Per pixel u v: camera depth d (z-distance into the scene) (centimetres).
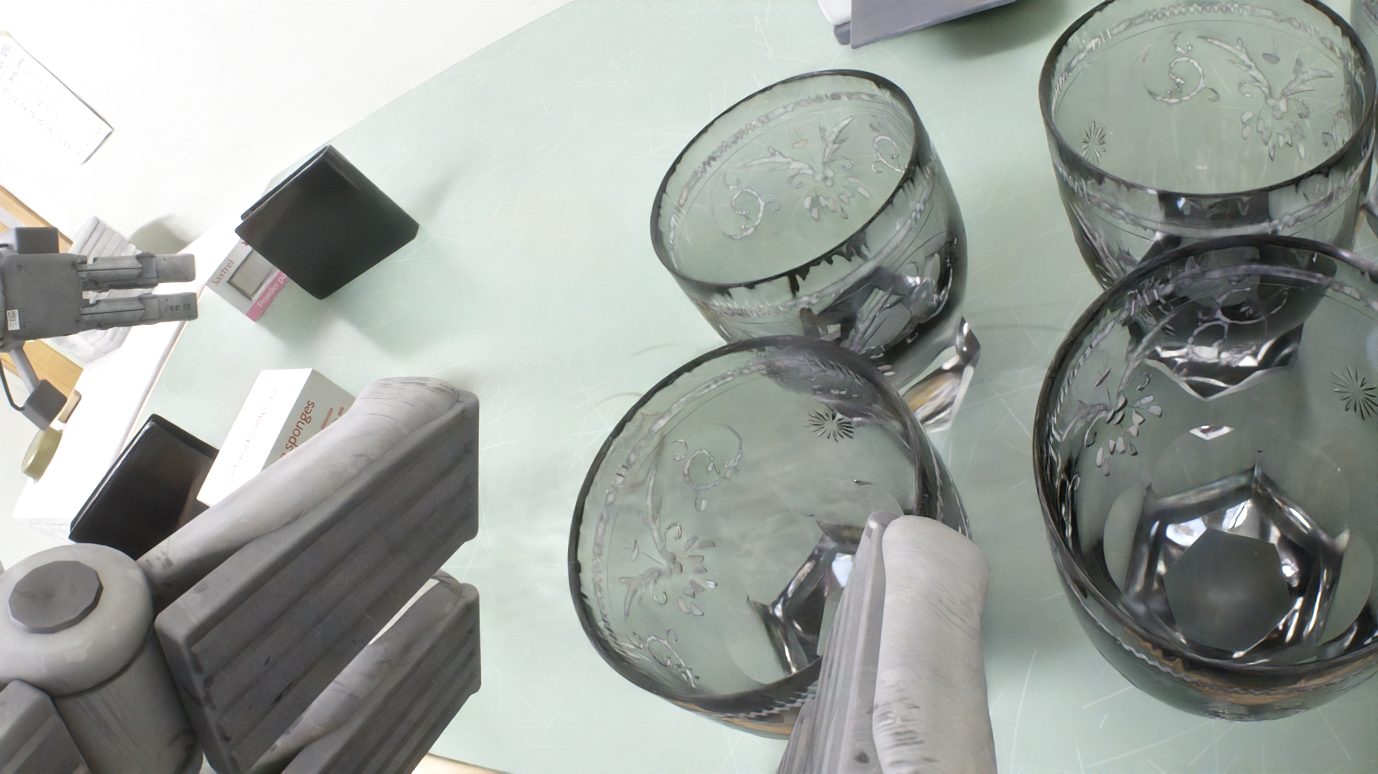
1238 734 14.6
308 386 33.9
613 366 34.3
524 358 38.3
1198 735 15.2
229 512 6.4
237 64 76.9
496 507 33.5
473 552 32.8
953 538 7.4
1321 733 13.4
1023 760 17.4
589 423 33.2
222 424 57.0
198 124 86.2
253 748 6.0
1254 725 14.5
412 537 8.2
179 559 5.7
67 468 83.8
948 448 23.5
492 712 27.5
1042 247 25.4
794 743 8.8
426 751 9.6
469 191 52.7
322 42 73.1
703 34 47.1
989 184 28.2
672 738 23.2
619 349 34.7
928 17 28.7
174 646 5.1
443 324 44.6
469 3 67.1
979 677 5.9
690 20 49.2
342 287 56.6
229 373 62.0
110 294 95.9
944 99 32.0
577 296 38.6
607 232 40.3
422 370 43.2
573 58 56.1
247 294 63.7
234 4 69.6
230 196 98.0
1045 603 19.3
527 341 38.9
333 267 54.9
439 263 49.2
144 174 96.4
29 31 74.2
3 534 183.0
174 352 76.7
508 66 62.9
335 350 51.3
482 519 33.6
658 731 23.6
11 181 102.7
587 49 55.6
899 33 29.4
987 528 21.4
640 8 54.9
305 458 7.3
